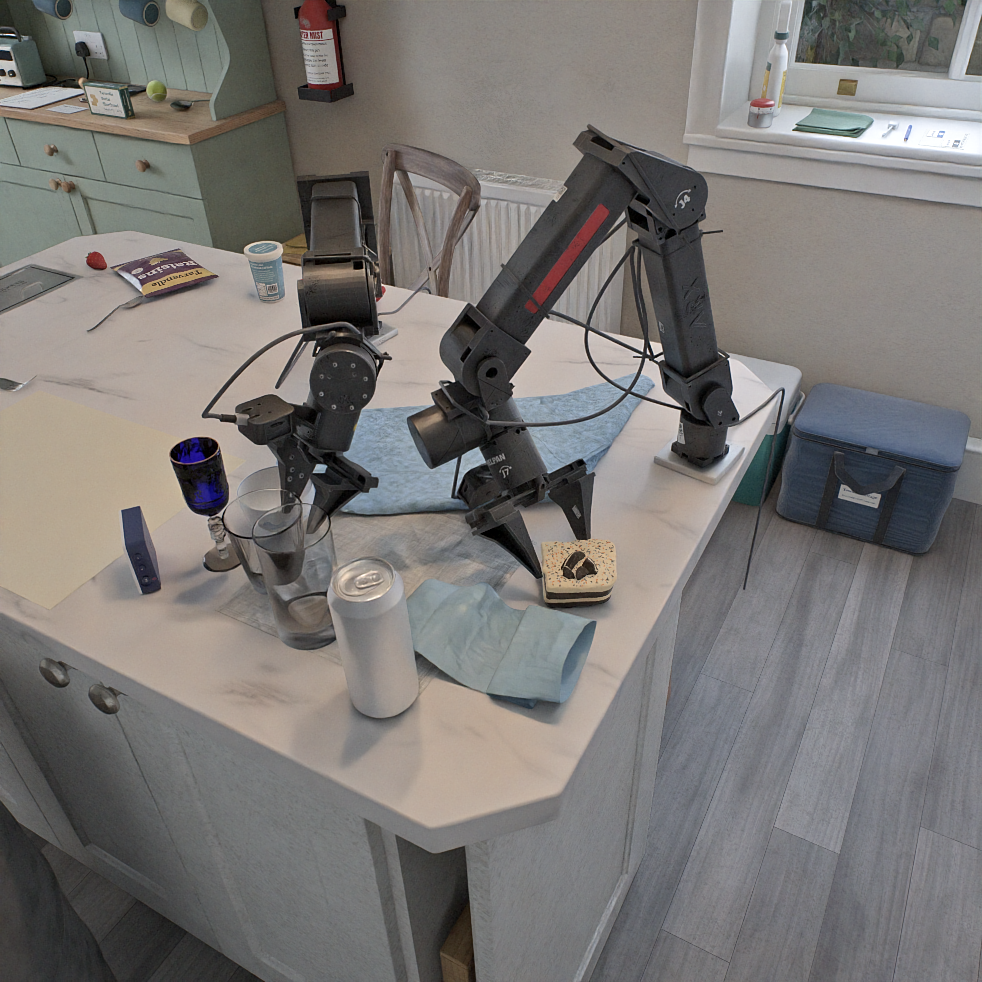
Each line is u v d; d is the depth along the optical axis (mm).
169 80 3080
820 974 1484
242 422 832
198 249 1776
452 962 1057
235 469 1148
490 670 856
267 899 1157
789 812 1729
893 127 2195
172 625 922
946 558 2309
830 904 1580
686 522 1034
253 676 862
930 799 1743
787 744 1857
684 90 2288
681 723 1908
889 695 1953
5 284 1658
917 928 1541
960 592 2206
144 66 3102
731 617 2159
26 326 1512
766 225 2374
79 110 2866
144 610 941
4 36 3286
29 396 1316
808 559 2321
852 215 2253
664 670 1302
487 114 2597
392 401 1275
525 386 1298
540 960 1126
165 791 1094
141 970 1522
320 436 892
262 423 829
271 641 899
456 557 994
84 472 1151
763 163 2276
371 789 756
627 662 862
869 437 2220
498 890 824
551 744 787
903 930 1539
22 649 1067
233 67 2716
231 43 2683
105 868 1459
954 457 2143
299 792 890
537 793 748
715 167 2341
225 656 884
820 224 2304
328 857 948
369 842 878
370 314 888
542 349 1390
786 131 2215
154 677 865
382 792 753
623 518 1043
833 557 2325
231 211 2845
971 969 1484
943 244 2186
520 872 878
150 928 1580
